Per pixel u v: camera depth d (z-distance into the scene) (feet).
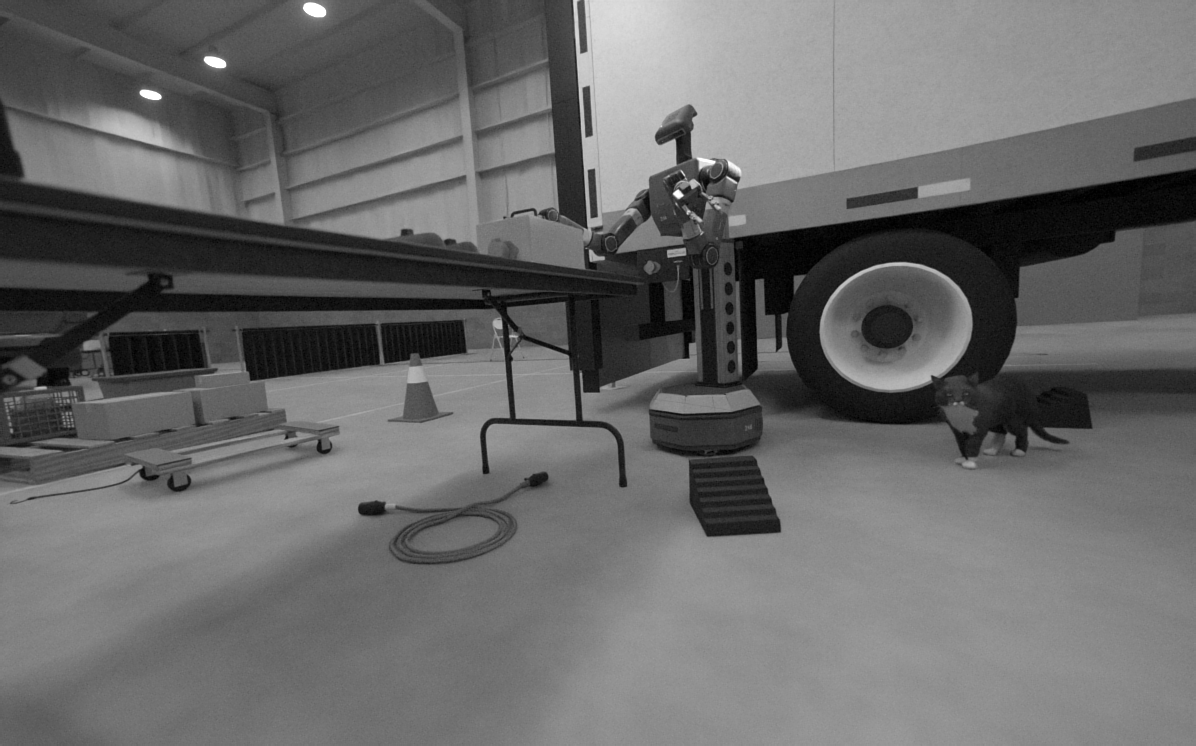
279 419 11.256
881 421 7.917
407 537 4.663
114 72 55.526
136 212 1.578
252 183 65.376
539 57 44.529
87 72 53.637
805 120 7.738
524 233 4.561
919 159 7.142
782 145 7.925
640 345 13.142
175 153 60.004
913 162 7.177
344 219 58.249
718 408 6.650
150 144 57.625
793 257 10.208
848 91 7.442
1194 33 5.956
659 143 7.000
